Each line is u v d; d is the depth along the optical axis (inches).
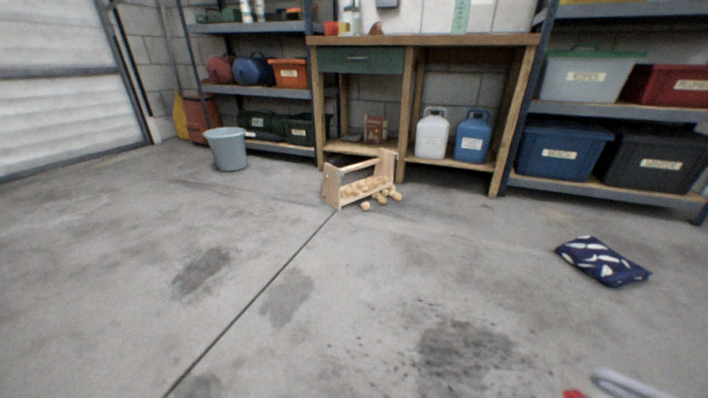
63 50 77.09
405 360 30.59
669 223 57.17
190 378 28.61
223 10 74.60
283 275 42.22
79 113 82.60
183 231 52.42
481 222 56.61
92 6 81.14
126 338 32.53
